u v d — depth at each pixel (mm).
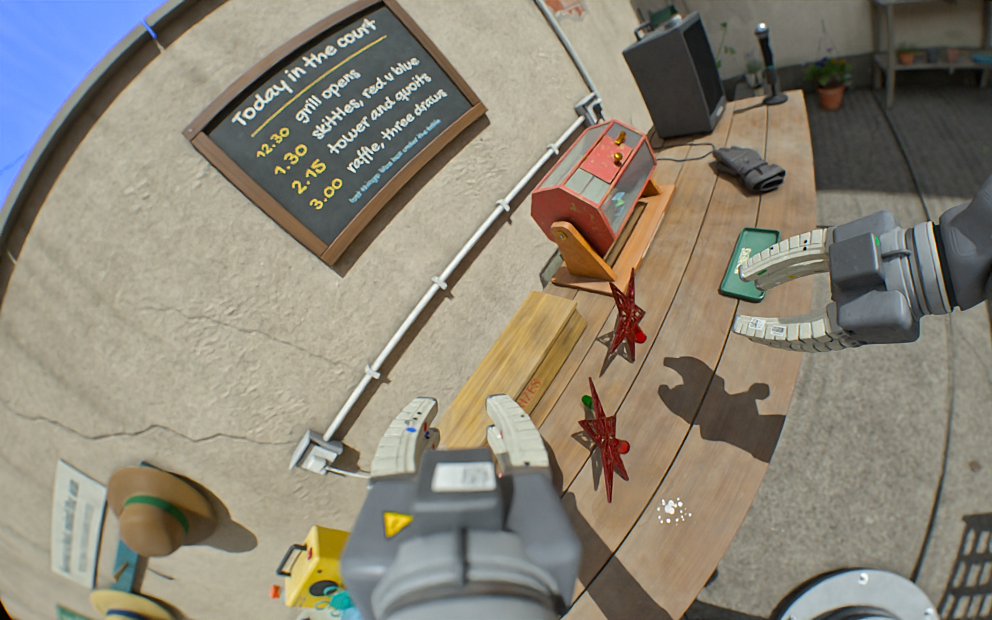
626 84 1083
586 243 625
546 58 794
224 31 284
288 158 446
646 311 571
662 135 950
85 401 194
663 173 840
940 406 272
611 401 494
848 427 494
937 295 58
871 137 814
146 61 196
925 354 372
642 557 283
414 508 68
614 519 347
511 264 861
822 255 149
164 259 323
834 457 482
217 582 356
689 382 417
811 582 313
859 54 806
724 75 1769
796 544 415
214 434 410
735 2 1198
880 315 91
